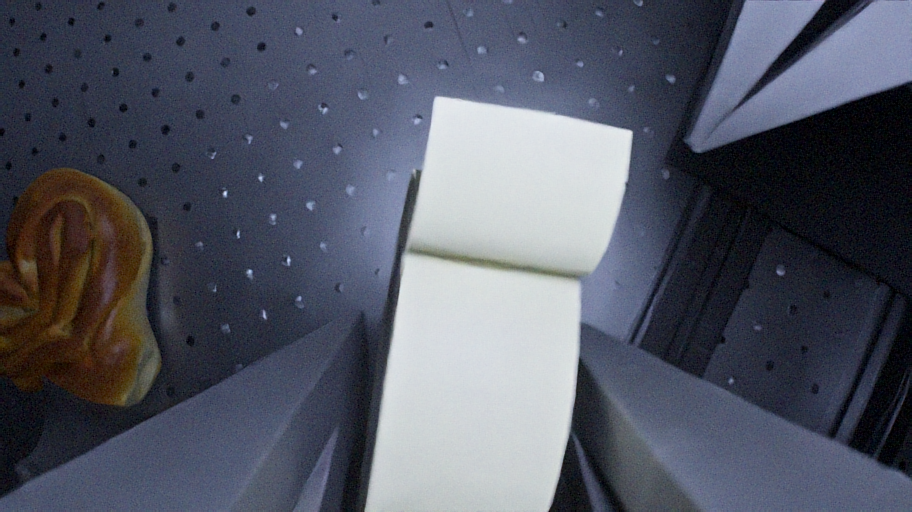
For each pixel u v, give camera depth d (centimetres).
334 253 39.9
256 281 40.1
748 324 38.6
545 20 39.6
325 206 40.0
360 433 39.6
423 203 6.4
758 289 38.6
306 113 40.2
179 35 40.7
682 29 39.2
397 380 6.7
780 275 38.6
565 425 6.9
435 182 6.3
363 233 40.9
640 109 39.2
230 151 40.3
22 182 41.1
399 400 6.7
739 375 38.6
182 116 40.6
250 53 40.4
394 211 39.8
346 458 8.6
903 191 33.7
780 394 38.4
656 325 34.9
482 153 6.2
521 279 7.3
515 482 6.9
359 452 39.5
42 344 35.8
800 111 6.9
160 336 40.3
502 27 39.7
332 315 39.8
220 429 5.8
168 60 40.7
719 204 34.9
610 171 6.4
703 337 34.8
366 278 39.8
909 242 33.7
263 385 6.8
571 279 7.4
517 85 39.6
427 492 6.8
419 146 39.8
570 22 39.5
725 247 35.5
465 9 40.0
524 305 7.1
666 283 35.3
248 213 40.2
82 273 36.4
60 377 36.2
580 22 39.5
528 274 7.3
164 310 40.3
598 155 6.4
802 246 38.5
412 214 7.6
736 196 34.3
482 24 39.8
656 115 39.2
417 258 7.2
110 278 36.5
